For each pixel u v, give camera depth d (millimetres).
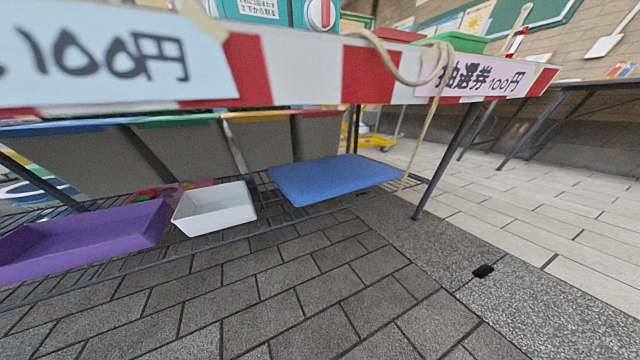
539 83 367
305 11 341
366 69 189
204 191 479
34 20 92
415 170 1285
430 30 1719
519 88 340
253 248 634
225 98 150
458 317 415
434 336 384
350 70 182
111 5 100
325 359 355
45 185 571
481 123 1223
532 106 1331
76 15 96
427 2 1673
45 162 564
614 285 474
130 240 330
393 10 1972
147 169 707
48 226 387
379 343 375
